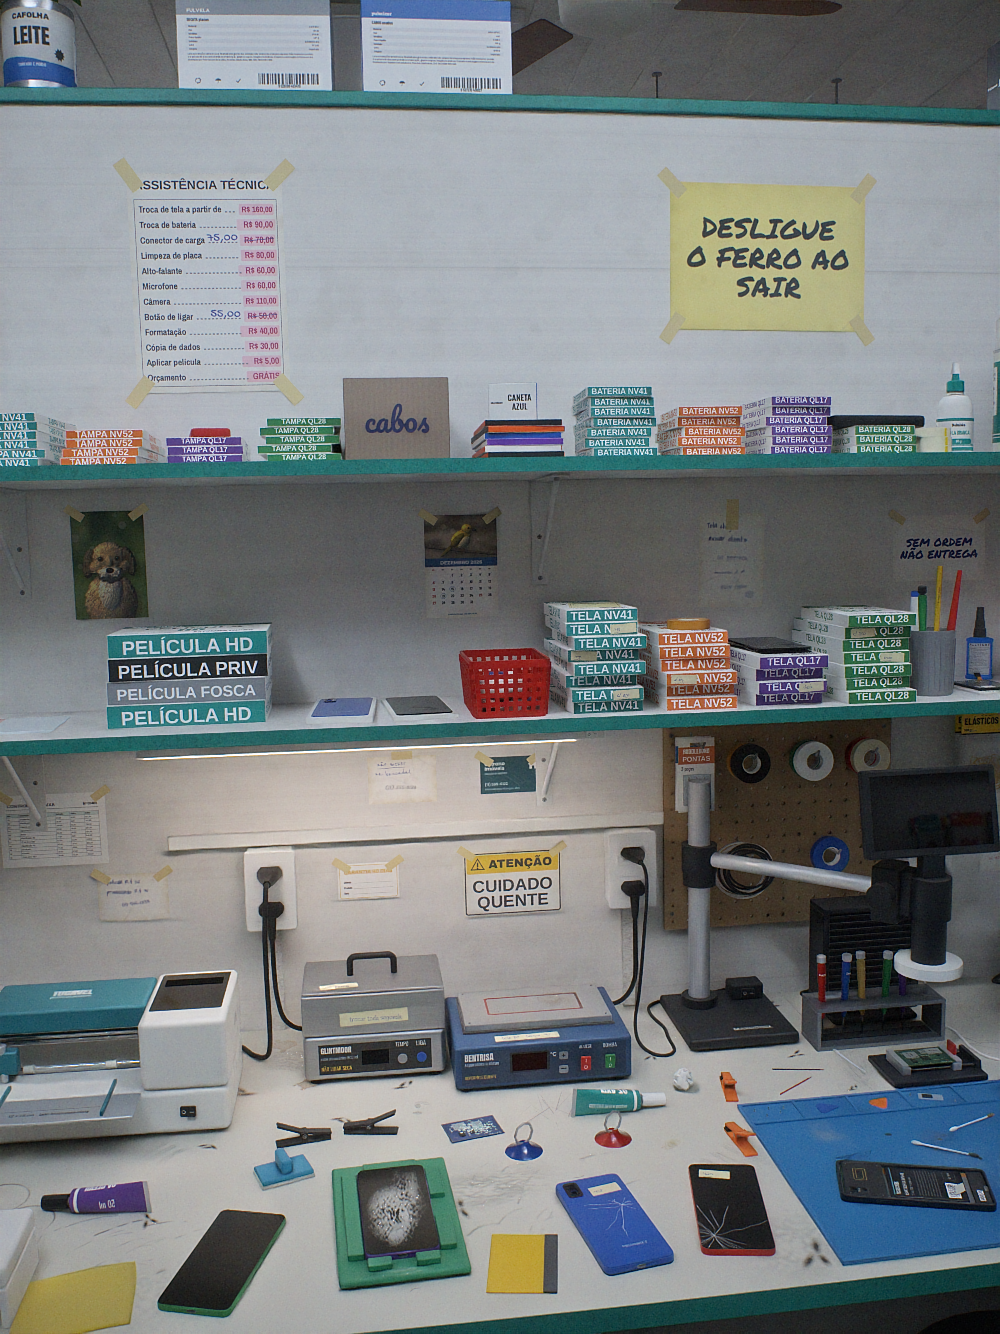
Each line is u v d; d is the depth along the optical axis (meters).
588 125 1.652
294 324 1.632
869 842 1.493
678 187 1.676
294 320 1.631
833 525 1.762
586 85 3.644
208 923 1.709
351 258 1.632
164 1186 1.315
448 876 1.747
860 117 1.691
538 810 1.753
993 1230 1.188
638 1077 1.558
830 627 1.609
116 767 1.668
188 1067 1.414
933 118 1.704
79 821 1.667
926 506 1.777
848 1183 1.272
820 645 1.639
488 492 1.691
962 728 1.762
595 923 1.784
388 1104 1.499
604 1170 1.331
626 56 3.422
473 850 1.747
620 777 1.763
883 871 1.529
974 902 1.860
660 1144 1.385
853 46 3.369
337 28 3.099
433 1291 1.121
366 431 1.440
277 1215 1.241
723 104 1.664
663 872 1.776
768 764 1.722
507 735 1.515
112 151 1.576
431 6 1.607
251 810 1.699
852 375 1.740
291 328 1.632
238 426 1.638
